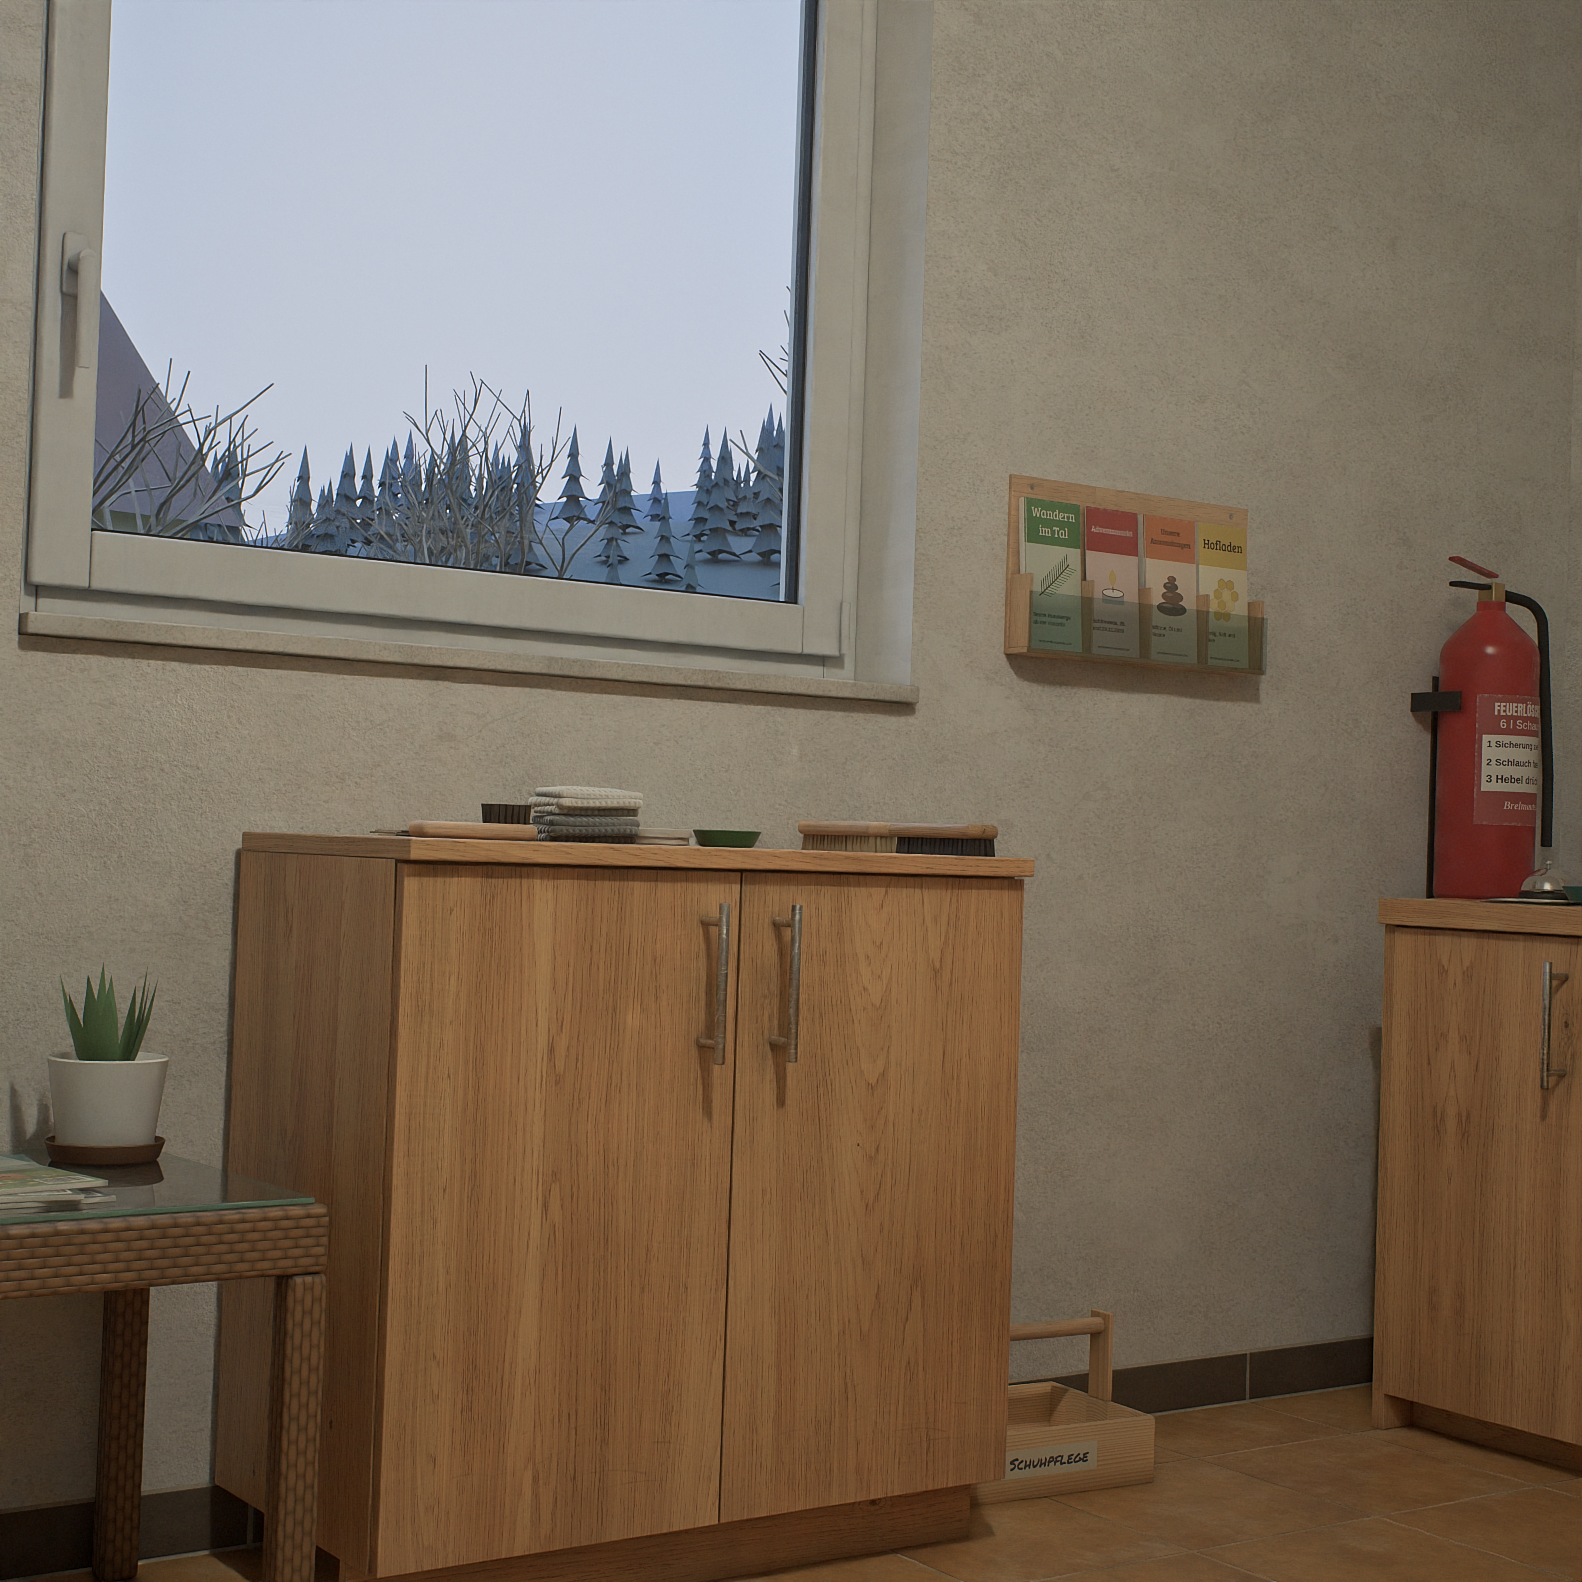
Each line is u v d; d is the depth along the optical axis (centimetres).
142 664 266.0
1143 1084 351.7
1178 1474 319.0
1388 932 351.0
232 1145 269.0
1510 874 374.1
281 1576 225.2
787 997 263.7
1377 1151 380.2
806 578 329.4
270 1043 261.7
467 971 241.4
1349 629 376.4
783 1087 263.4
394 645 280.7
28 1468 259.1
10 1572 257.3
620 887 251.5
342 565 290.3
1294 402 369.4
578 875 248.7
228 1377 267.1
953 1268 277.0
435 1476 239.5
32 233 259.1
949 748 331.0
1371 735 379.3
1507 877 373.9
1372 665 379.5
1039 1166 340.3
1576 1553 289.1
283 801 275.5
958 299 331.7
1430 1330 341.9
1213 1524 295.7
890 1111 271.8
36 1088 259.4
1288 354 368.6
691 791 307.0
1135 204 350.5
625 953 251.9
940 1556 278.1
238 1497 271.8
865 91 337.7
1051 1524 293.0
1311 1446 337.0
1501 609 380.4
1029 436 339.1
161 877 267.3
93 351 272.9
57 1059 244.8
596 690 299.0
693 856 254.9
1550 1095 327.1
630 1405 252.3
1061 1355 342.7
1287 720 368.6
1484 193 394.4
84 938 262.4
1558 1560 285.9
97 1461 260.1
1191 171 356.9
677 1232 255.6
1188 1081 356.8
